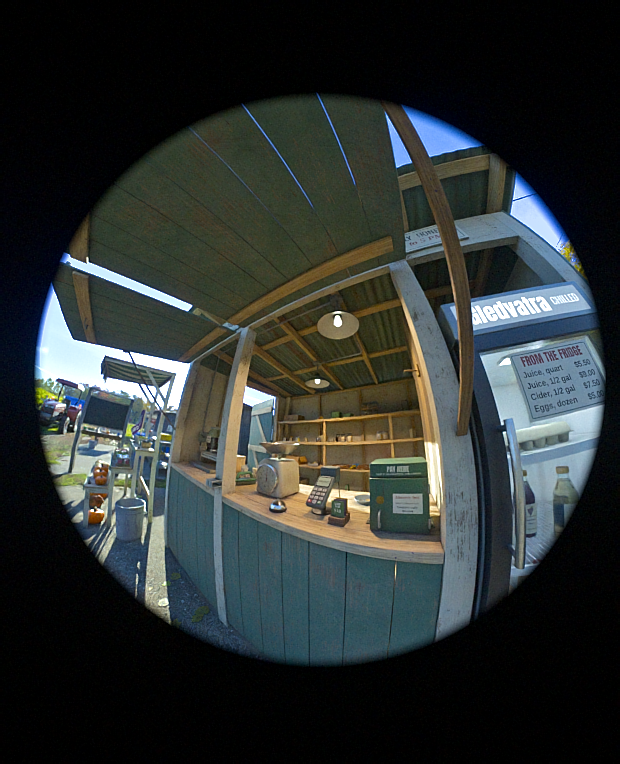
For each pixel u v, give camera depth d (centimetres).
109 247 29.1
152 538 91.1
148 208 25.2
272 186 31.2
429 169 14.6
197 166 20.8
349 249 56.8
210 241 44.2
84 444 287.0
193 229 37.7
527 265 43.8
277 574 44.3
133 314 65.9
